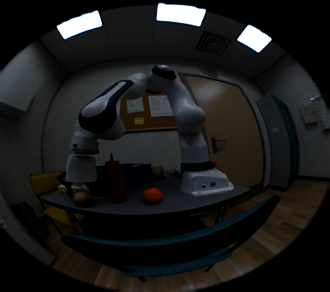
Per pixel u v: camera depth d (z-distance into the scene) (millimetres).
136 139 836
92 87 875
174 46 697
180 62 969
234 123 891
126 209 236
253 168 856
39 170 693
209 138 861
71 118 832
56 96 853
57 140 805
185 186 347
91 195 248
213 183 301
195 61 995
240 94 953
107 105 188
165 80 355
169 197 313
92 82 883
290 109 547
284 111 573
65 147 804
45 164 771
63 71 745
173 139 847
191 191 313
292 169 492
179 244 61
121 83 239
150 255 59
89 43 376
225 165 844
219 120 884
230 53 566
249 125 904
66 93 860
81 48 423
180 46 684
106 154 816
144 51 825
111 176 279
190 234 78
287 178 515
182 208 224
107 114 189
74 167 229
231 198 218
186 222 366
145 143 836
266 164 871
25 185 413
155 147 836
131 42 575
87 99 858
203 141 369
